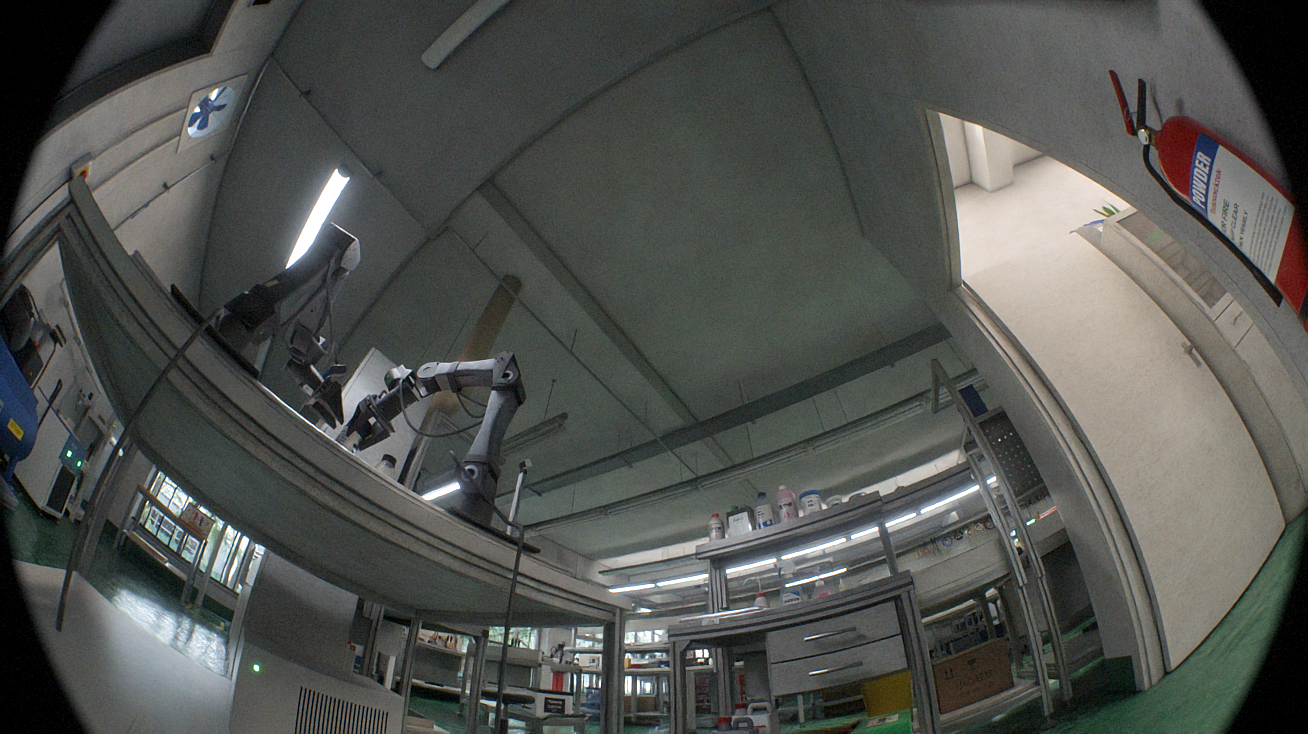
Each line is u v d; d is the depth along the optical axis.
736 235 2.714
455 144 1.581
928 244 1.575
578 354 3.568
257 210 1.551
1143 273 0.737
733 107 2.022
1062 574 0.903
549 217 2.590
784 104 1.978
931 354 3.540
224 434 0.252
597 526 6.408
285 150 1.331
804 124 2.066
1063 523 0.901
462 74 1.311
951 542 3.195
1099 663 0.617
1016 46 0.364
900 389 3.943
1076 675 0.703
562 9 1.137
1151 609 0.318
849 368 3.228
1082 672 0.681
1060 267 1.169
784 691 0.825
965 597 1.454
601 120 2.093
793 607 0.973
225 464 0.392
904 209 1.658
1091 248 1.066
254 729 0.222
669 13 1.176
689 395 3.985
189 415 0.290
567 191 2.452
